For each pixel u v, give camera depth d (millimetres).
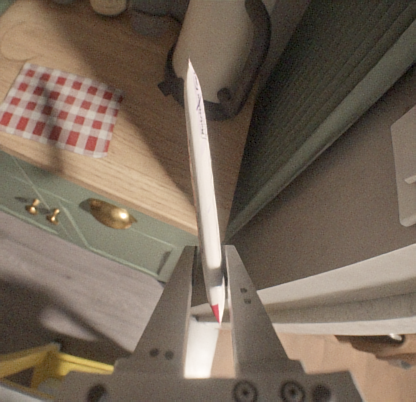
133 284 1041
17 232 968
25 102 383
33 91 393
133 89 453
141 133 428
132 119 432
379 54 209
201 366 1006
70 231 755
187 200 412
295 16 504
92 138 397
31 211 571
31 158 364
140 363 91
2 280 895
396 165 188
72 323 927
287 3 488
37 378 666
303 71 391
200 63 401
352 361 1203
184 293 131
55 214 594
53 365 692
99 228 650
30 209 569
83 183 382
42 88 399
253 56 316
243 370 89
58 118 392
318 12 392
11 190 627
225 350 1058
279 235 379
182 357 97
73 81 420
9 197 699
